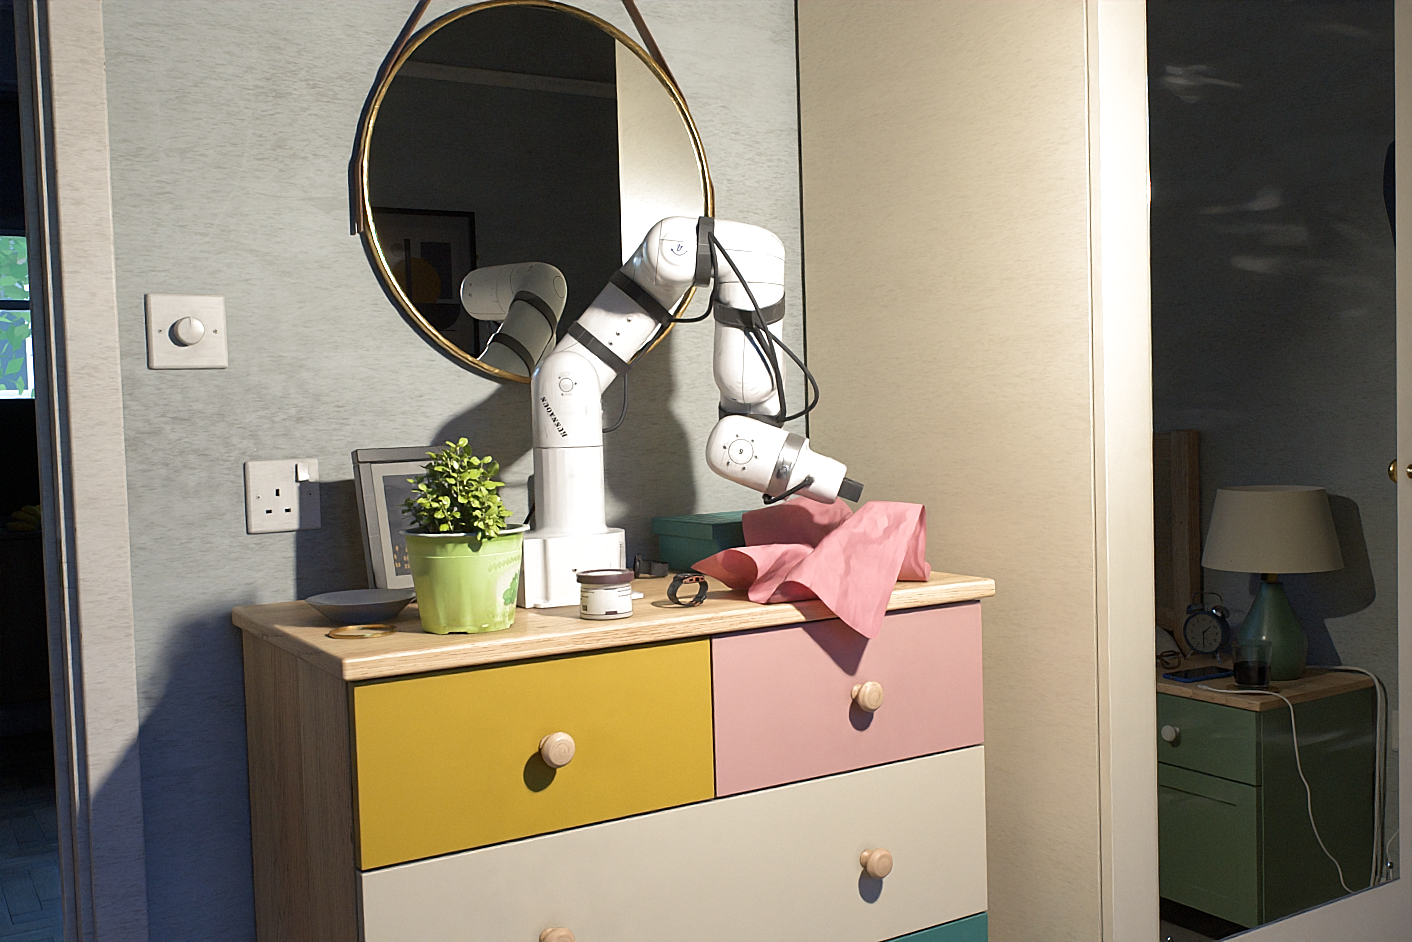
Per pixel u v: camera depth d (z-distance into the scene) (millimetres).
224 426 1594
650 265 1546
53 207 1494
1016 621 1667
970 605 1624
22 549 4817
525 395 1793
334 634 1332
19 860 3691
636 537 1886
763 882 1477
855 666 1535
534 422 1545
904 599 1555
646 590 1618
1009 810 1694
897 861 1575
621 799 1382
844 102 1903
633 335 1667
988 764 1722
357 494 1559
